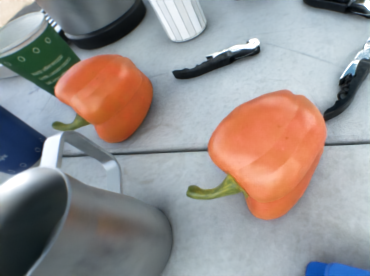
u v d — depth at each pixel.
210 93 0.262
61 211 0.156
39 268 0.094
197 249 0.173
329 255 0.151
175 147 0.232
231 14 0.343
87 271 0.116
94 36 0.366
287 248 0.159
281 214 0.154
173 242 0.180
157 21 0.388
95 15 0.348
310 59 0.253
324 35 0.268
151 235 0.154
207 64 0.273
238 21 0.328
